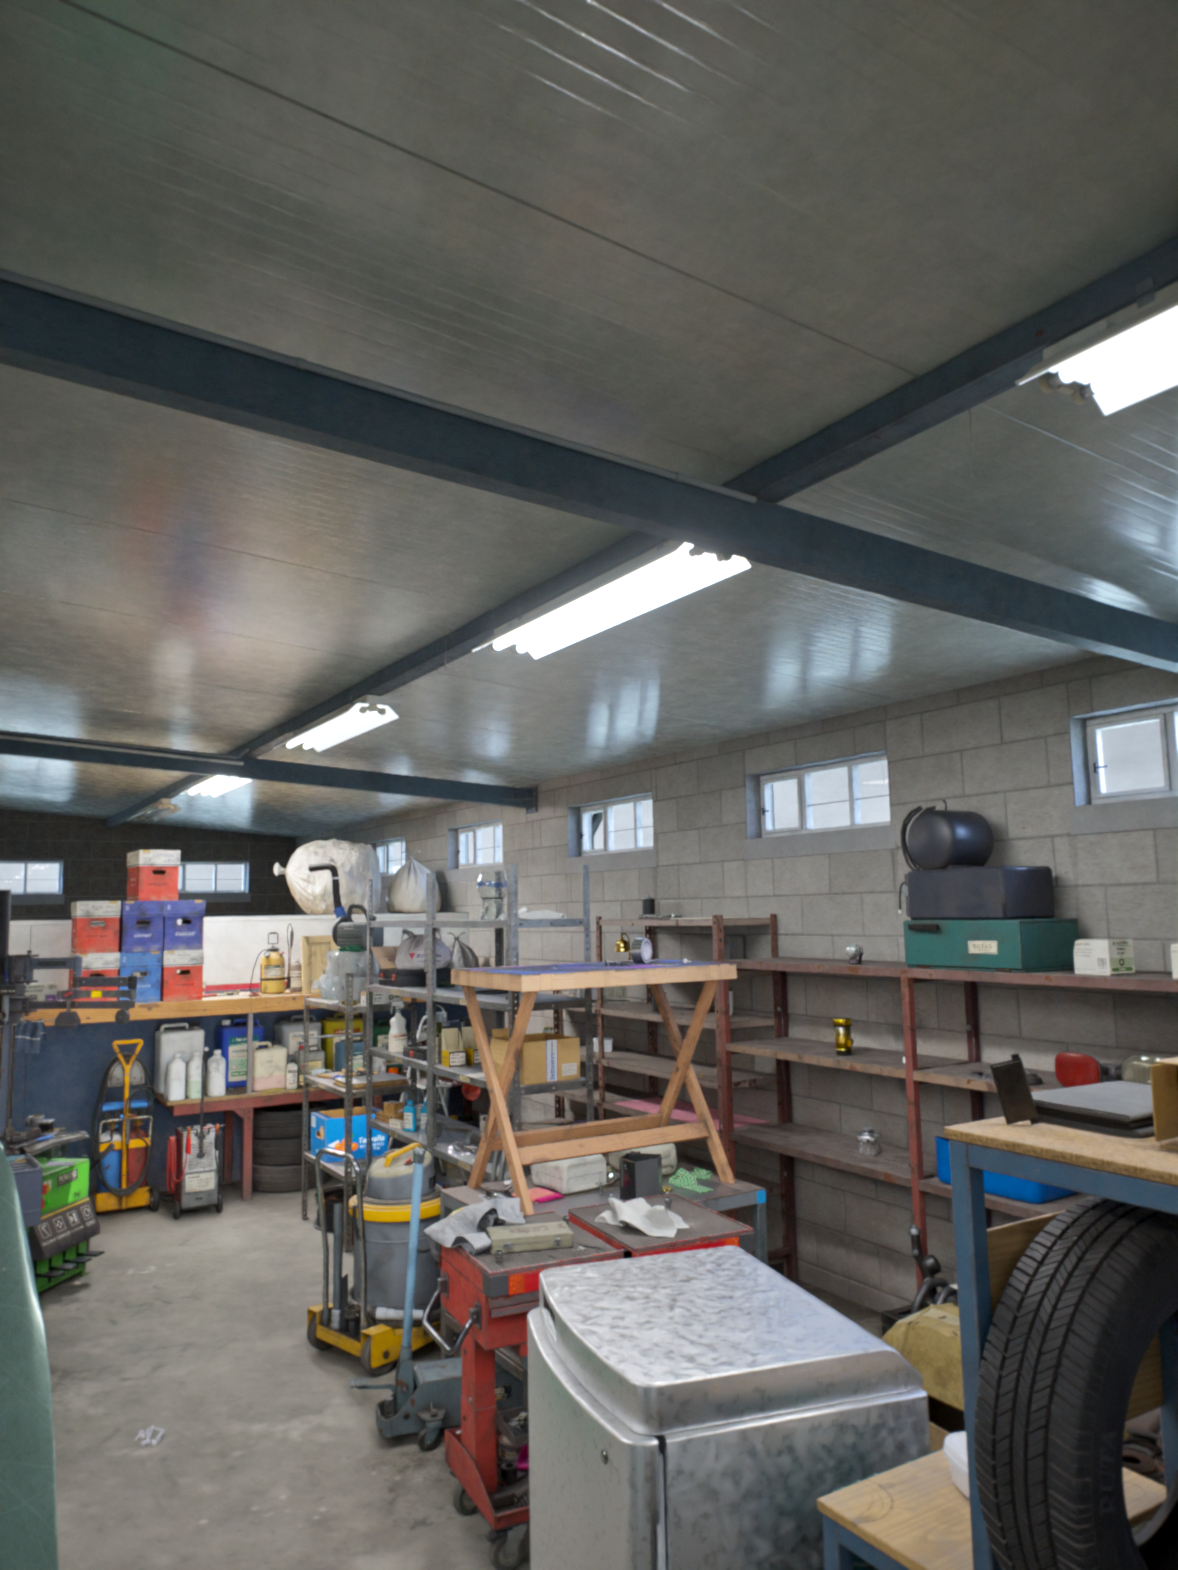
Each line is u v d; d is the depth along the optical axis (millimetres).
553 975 4106
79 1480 3657
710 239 1895
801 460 2591
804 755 5601
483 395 2464
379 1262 4626
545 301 2098
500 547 3384
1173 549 3141
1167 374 1970
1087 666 4254
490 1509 3092
